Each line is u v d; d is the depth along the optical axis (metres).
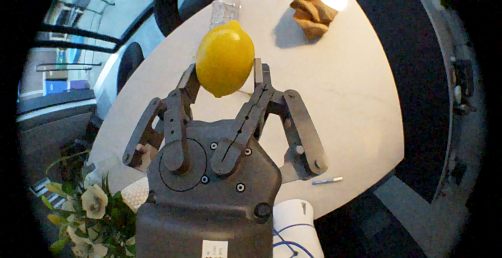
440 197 0.482
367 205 1.019
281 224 0.416
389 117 0.382
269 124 0.420
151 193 0.061
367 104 0.380
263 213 0.057
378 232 0.685
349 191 0.472
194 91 0.116
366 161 0.433
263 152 0.072
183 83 0.101
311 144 0.071
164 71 0.393
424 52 0.404
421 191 0.787
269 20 0.338
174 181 0.064
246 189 0.062
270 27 0.344
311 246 0.293
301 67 0.371
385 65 0.333
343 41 0.334
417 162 0.868
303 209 0.466
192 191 0.062
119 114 0.445
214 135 0.077
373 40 0.315
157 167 0.067
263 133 0.428
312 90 0.386
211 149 0.072
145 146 0.081
